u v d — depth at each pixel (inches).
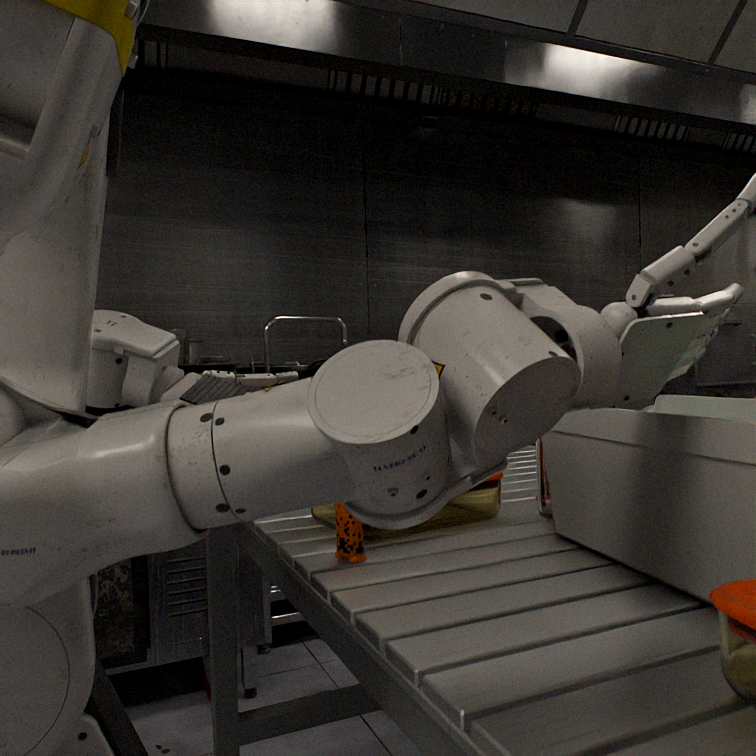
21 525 14.10
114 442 14.76
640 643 17.68
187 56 96.95
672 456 20.70
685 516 20.47
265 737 51.73
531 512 33.33
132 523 14.76
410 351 15.39
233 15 78.40
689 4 100.21
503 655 17.60
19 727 18.08
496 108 119.23
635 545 23.16
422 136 114.92
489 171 123.46
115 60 14.44
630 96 102.69
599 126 128.62
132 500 14.58
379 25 85.94
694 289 144.82
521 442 16.46
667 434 20.73
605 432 23.94
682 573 20.95
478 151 122.47
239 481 14.68
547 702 14.79
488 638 18.31
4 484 13.94
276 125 107.19
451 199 120.26
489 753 13.49
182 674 78.65
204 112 102.60
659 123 134.06
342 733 64.90
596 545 25.60
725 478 18.66
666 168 141.28
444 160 119.62
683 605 20.28
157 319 100.06
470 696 15.16
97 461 14.60
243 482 14.68
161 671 79.62
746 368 120.38
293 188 108.41
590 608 20.27
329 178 110.89
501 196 124.55
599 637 18.14
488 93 97.08
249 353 105.71
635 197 137.80
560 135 125.00
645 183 138.95
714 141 140.89
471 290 16.44
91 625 19.14
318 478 14.89
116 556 15.28
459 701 14.95
